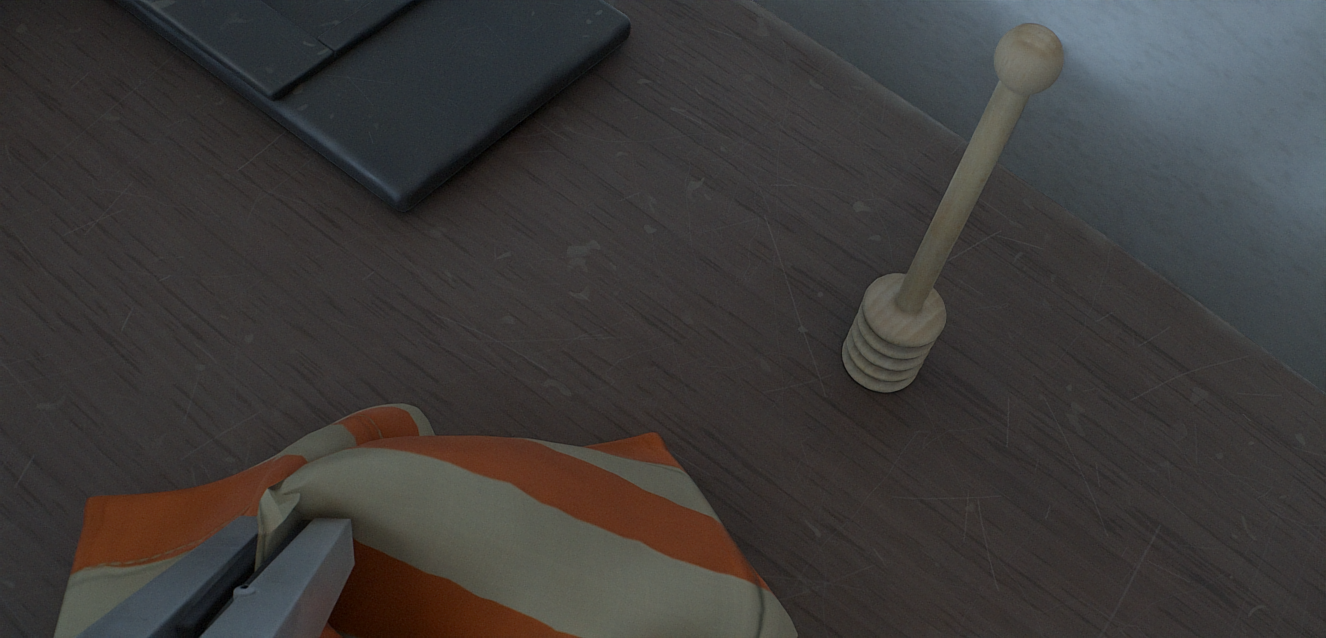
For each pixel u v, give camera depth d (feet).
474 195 0.906
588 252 0.904
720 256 0.929
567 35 0.952
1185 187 1.237
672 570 0.639
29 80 0.869
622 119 0.973
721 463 0.846
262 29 0.876
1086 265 1.009
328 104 0.870
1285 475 0.953
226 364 0.798
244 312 0.819
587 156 0.947
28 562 0.707
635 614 0.604
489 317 0.860
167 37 0.889
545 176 0.929
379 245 0.868
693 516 0.720
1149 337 0.988
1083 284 0.998
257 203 0.862
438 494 0.521
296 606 0.391
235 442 0.774
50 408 0.755
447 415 0.817
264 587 0.400
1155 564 0.887
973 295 0.966
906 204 0.996
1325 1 0.981
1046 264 0.999
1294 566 0.914
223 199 0.857
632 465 0.735
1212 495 0.927
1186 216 1.266
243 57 0.860
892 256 0.966
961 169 0.695
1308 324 1.271
